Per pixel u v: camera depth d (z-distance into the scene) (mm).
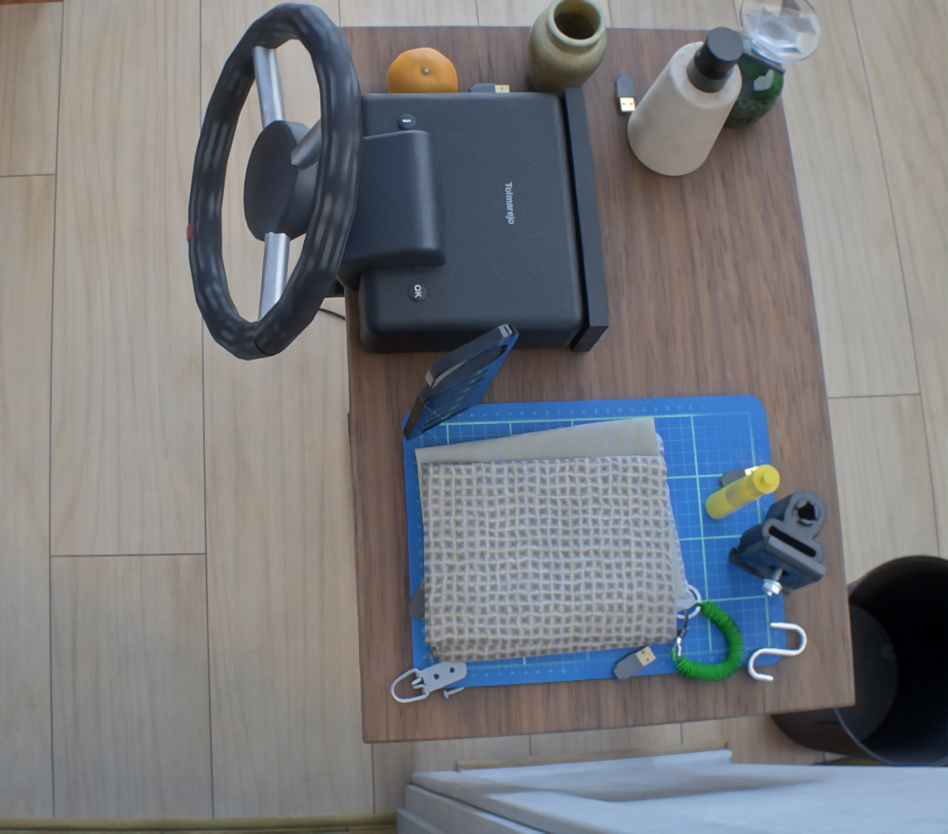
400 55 1127
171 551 1665
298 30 935
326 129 880
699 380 1093
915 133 1846
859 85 1864
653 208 1133
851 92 1860
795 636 1036
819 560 1000
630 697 1022
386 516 1058
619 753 1601
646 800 1022
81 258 1765
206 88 1835
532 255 1039
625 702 1021
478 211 1048
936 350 1756
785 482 1071
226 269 1765
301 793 1588
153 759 1595
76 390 1718
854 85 1863
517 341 1057
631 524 1029
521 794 989
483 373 963
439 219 1020
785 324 1108
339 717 1614
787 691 1024
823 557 1054
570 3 1080
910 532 1686
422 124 1067
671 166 1123
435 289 1030
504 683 1021
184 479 1690
